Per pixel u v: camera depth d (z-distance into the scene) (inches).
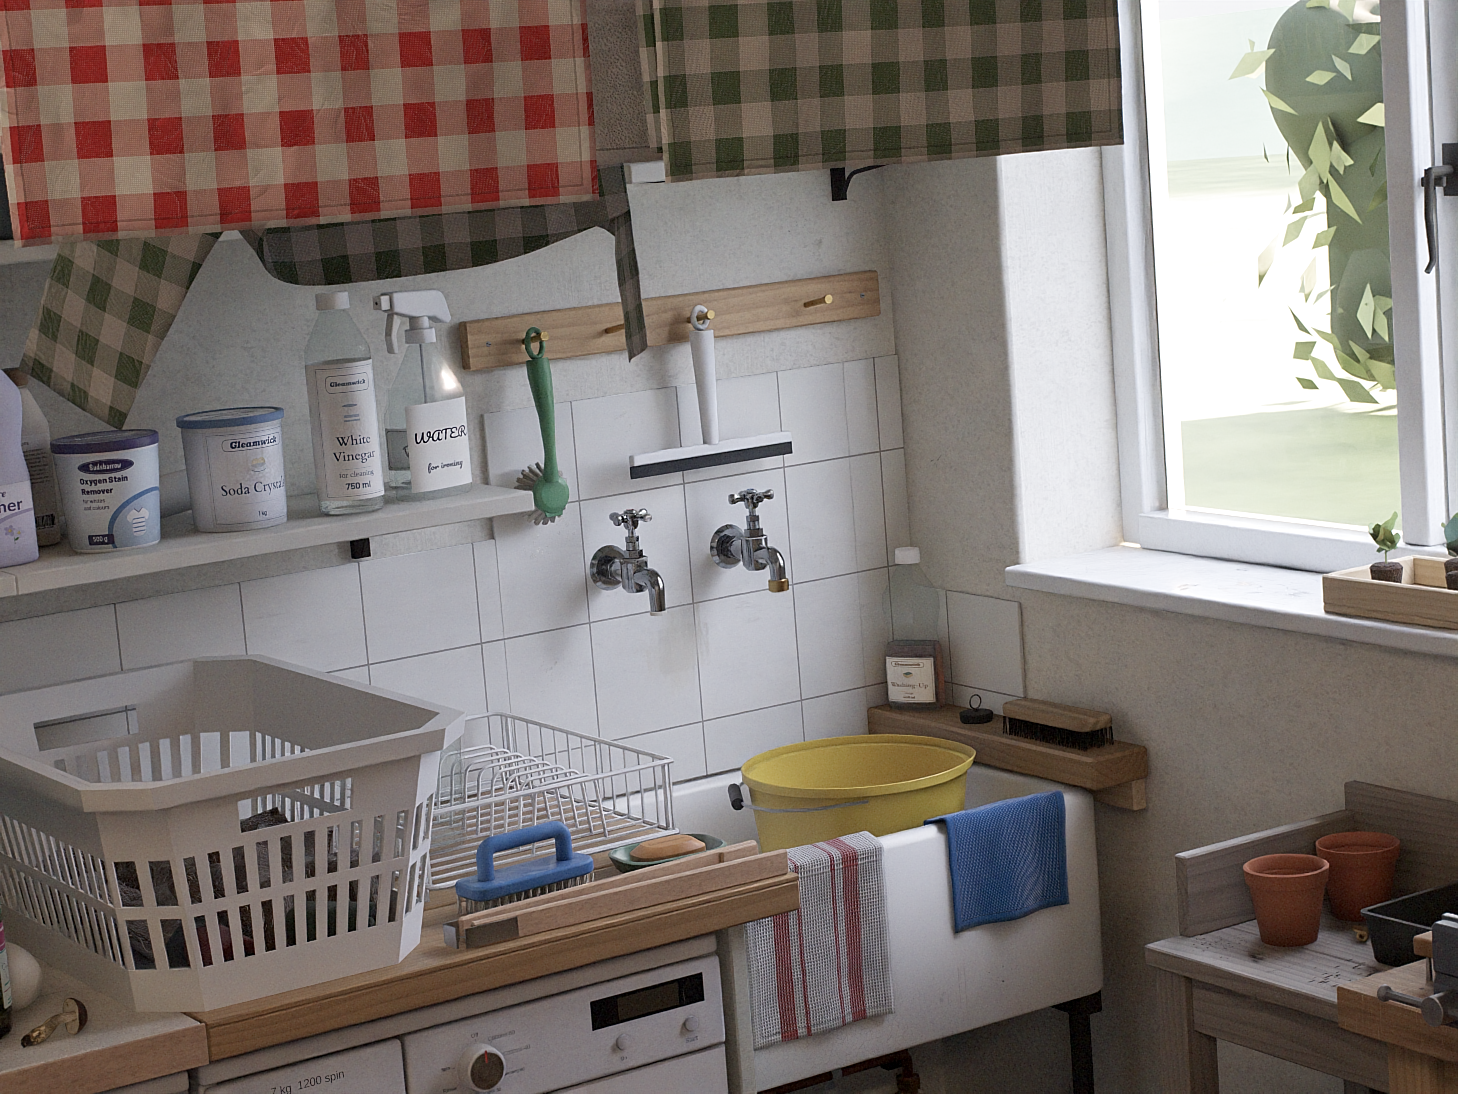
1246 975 124.55
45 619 136.42
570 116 89.27
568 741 143.14
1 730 132.98
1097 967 148.61
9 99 79.90
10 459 126.96
